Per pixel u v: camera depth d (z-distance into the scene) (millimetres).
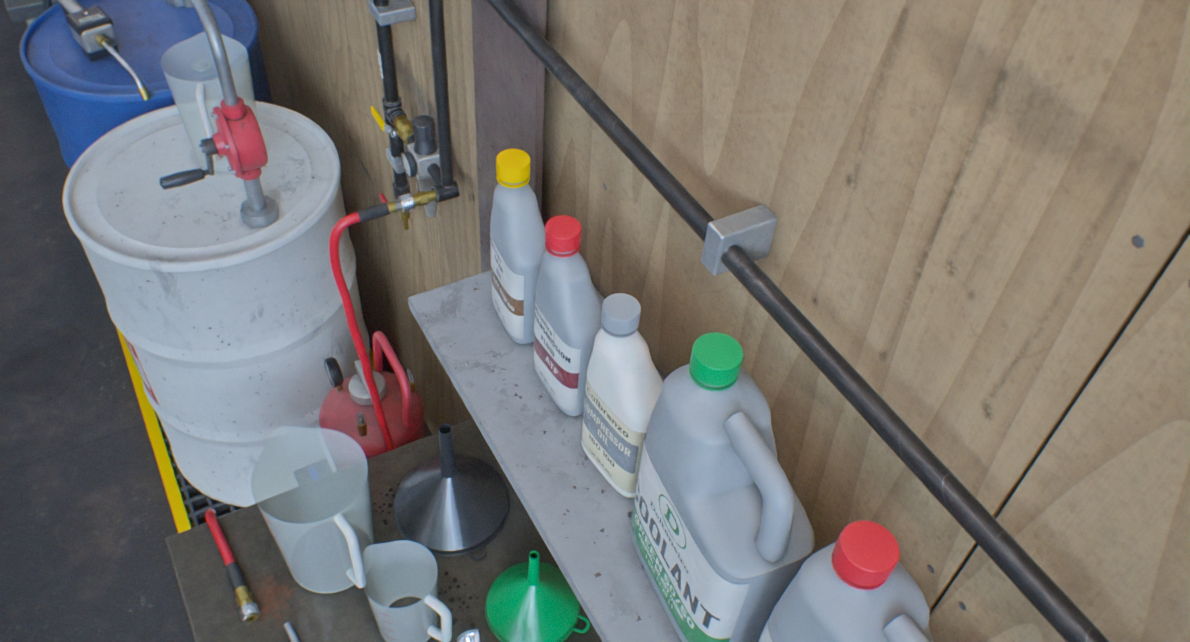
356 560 1449
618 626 987
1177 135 530
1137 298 586
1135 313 592
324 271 2144
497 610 1549
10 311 3163
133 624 2465
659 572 976
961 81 650
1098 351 623
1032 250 644
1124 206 573
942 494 716
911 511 856
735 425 826
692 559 877
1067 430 668
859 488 917
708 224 880
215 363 2116
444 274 2030
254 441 2335
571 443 1140
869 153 753
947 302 731
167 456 2637
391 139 1809
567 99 1211
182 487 2574
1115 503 652
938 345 755
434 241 2014
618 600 1007
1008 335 687
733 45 865
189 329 2043
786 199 870
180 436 2389
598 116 1017
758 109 863
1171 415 591
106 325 3144
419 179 1674
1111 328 609
